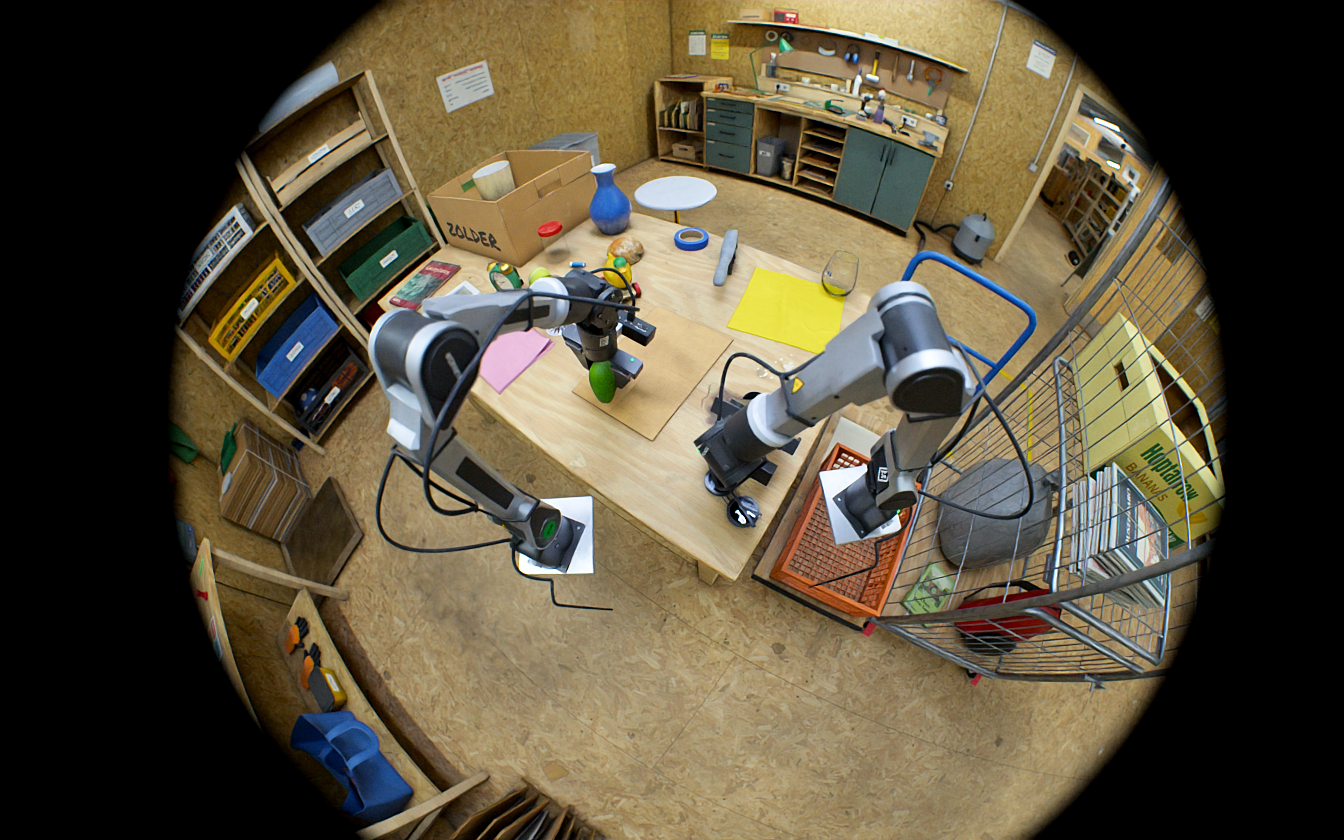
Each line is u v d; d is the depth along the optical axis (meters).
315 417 1.447
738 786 0.904
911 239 2.640
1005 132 1.640
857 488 0.530
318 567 1.156
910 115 2.001
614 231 0.993
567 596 1.292
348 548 1.253
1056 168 3.751
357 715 0.676
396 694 0.976
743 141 2.693
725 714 1.065
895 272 2.342
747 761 0.960
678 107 2.845
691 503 0.596
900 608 1.093
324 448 1.611
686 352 0.754
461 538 1.391
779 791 0.883
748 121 2.494
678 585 1.325
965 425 0.289
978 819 0.628
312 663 0.713
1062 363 0.701
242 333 0.886
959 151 2.063
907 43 1.532
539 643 1.188
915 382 0.220
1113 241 1.529
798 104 2.204
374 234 1.585
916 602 1.072
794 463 0.631
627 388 0.709
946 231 2.750
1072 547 0.438
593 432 0.665
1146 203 0.995
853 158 2.299
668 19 2.208
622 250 0.884
